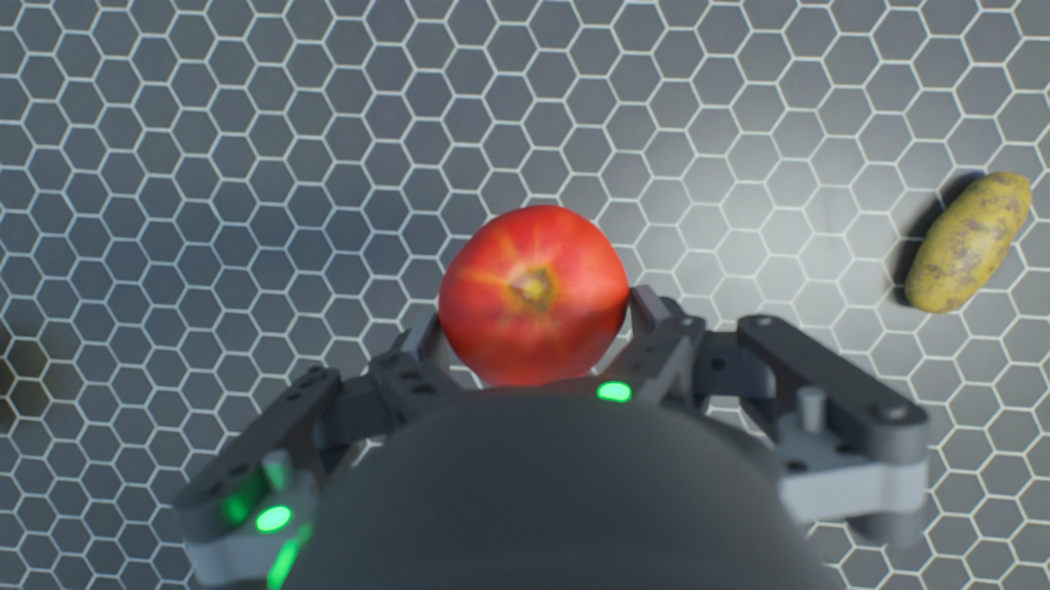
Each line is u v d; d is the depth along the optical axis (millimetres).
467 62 401
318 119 414
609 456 57
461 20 398
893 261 400
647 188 405
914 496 98
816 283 405
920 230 395
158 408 455
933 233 376
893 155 390
